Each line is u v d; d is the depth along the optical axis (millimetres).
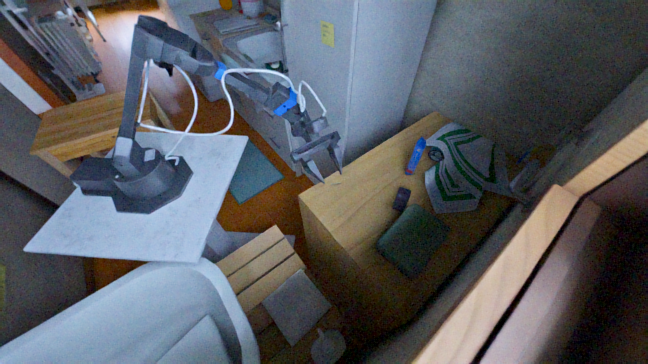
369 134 1204
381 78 976
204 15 1866
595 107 698
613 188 234
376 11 741
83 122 1313
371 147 1309
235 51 1459
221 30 1604
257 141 2105
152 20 426
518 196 431
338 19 751
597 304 189
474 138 763
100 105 1417
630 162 217
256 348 441
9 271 928
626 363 139
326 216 590
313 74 1023
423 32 962
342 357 616
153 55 408
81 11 4188
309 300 696
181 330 637
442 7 896
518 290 201
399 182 659
